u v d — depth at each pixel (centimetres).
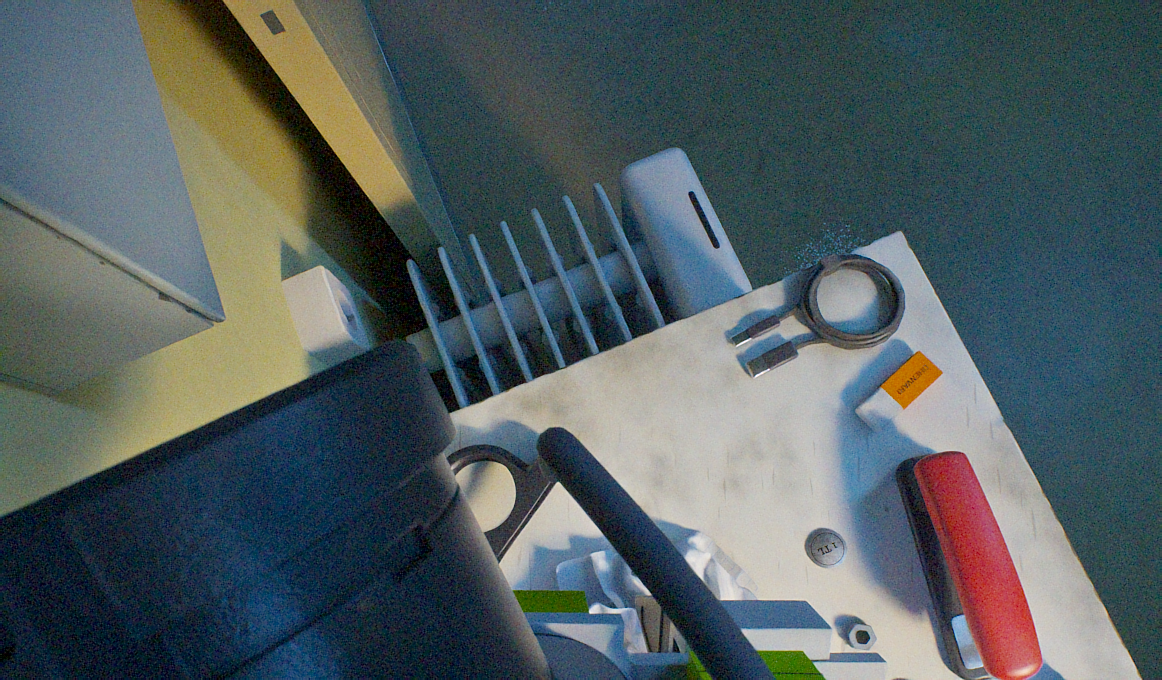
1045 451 132.2
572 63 156.1
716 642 7.2
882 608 49.9
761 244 144.6
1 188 19.7
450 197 152.5
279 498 5.8
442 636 6.9
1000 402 134.6
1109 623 48.4
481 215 151.1
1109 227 139.0
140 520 5.2
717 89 151.9
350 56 76.2
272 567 5.7
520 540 53.0
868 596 50.1
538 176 151.7
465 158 154.0
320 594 6.1
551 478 11.2
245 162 70.9
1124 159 141.3
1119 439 131.5
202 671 5.6
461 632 7.1
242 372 50.9
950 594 48.9
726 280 83.4
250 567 5.6
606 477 8.5
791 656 18.7
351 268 98.0
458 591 7.3
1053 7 148.8
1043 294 137.7
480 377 111.3
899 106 147.6
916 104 147.3
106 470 5.3
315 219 89.4
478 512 53.6
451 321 89.1
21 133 21.4
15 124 21.3
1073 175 141.6
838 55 150.9
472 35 159.6
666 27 155.7
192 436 5.5
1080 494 130.3
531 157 152.6
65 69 25.5
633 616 47.2
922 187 143.9
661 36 155.4
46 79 24.0
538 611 19.1
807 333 54.0
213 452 5.5
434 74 158.6
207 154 61.4
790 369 53.6
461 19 160.7
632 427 53.8
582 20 157.9
